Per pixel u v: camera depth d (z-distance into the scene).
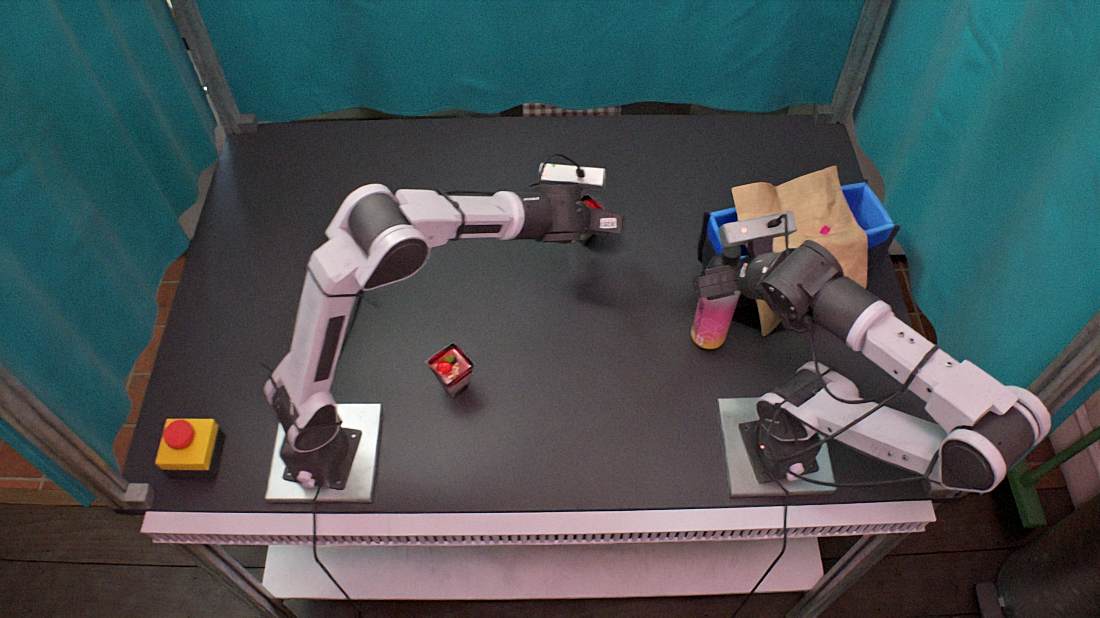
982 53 1.022
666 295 1.258
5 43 0.880
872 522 1.040
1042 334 0.897
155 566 1.848
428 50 1.402
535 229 0.961
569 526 1.046
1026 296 0.922
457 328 1.227
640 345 1.205
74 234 1.011
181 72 1.337
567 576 1.608
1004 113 0.975
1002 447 0.694
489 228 0.920
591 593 1.587
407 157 1.445
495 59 1.415
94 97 1.044
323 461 1.013
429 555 1.636
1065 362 0.797
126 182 1.151
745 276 0.948
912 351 0.762
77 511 1.927
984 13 0.996
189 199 1.372
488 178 1.411
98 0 1.056
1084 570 1.449
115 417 1.113
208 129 1.445
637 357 1.193
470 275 1.286
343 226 0.859
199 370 1.187
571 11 1.335
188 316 1.246
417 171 1.424
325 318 0.857
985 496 1.922
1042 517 1.775
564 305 1.250
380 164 1.436
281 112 1.489
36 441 0.883
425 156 1.446
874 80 1.377
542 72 1.462
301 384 0.930
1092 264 0.804
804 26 1.364
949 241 1.132
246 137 1.484
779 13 1.329
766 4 1.317
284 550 1.643
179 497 1.069
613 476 1.083
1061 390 0.808
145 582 1.825
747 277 0.941
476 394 1.160
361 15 1.337
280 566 1.623
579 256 1.306
